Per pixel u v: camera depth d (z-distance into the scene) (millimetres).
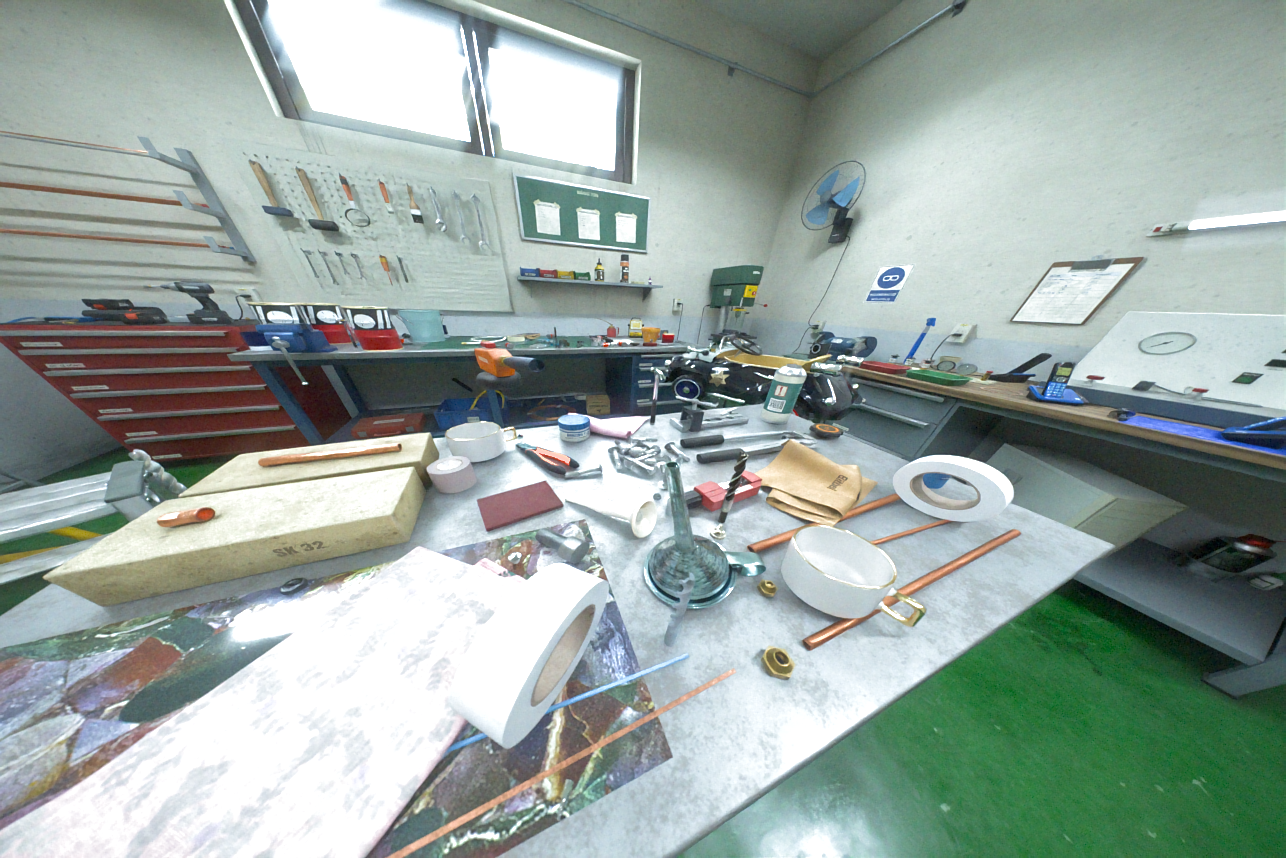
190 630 254
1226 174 983
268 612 271
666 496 458
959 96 1485
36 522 470
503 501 421
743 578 325
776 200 2427
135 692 214
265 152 1420
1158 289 1118
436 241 1810
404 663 236
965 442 1521
